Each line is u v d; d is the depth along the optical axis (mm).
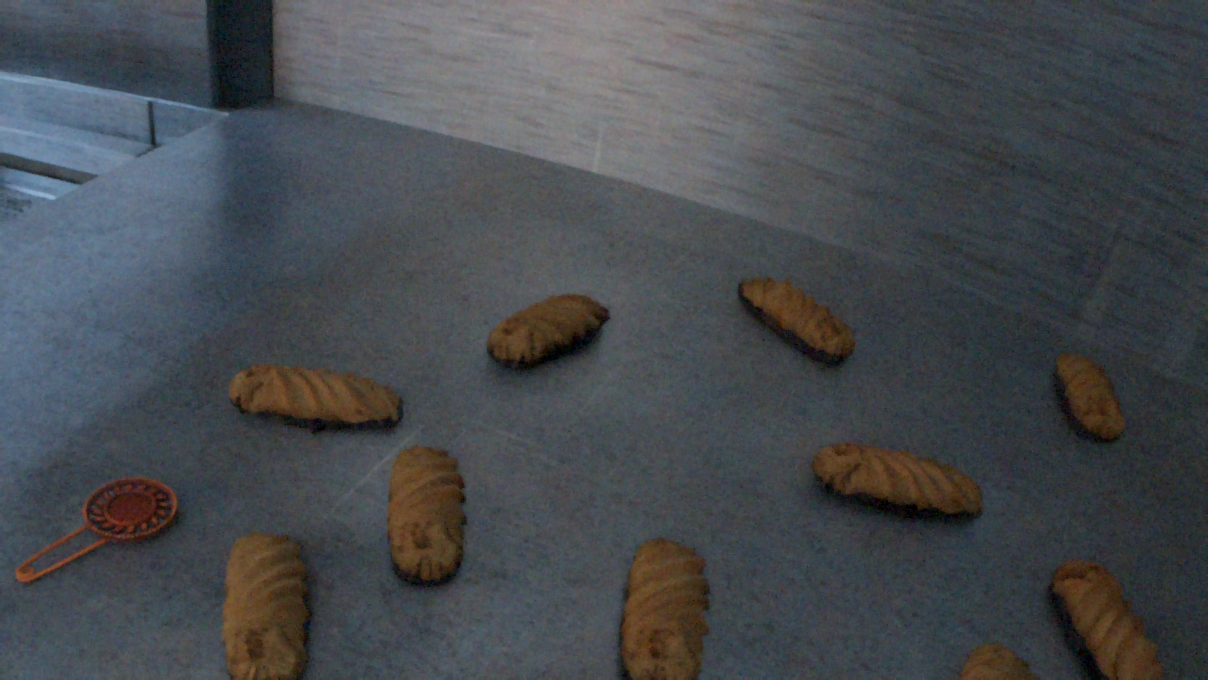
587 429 449
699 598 352
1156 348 495
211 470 432
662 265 558
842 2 488
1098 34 414
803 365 488
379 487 422
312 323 512
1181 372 493
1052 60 438
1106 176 458
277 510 414
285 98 747
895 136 520
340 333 505
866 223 564
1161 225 453
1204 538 404
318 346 497
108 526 400
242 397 447
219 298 531
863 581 383
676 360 489
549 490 420
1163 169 434
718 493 419
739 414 458
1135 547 398
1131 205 458
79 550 400
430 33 647
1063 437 453
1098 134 447
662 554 367
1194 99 401
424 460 405
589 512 411
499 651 361
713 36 545
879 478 403
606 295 532
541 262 557
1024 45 443
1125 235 470
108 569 392
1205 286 455
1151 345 496
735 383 476
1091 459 441
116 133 731
